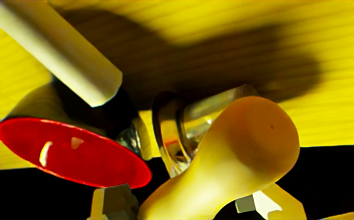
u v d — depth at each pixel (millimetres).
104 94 202
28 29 164
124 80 299
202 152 135
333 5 205
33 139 323
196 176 145
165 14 229
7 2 152
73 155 350
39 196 2761
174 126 261
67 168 348
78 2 227
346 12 208
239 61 260
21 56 285
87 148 353
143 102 325
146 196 2547
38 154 330
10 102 355
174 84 295
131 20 237
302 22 220
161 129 263
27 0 158
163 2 220
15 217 2847
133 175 345
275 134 128
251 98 129
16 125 299
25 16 159
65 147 345
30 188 2771
